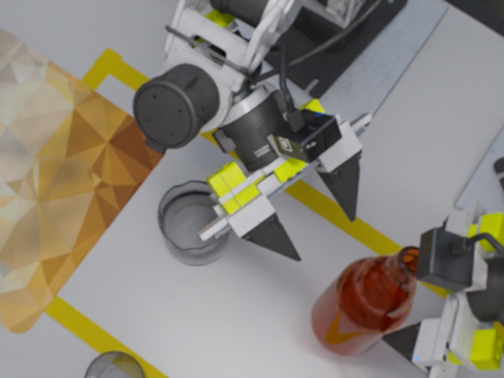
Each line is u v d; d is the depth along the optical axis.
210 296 0.983
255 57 0.646
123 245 1.000
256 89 0.715
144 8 1.102
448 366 0.673
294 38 1.069
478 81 1.077
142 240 1.002
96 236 1.001
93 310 0.975
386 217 1.017
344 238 1.007
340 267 0.996
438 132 1.053
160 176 1.028
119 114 1.052
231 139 0.720
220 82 0.661
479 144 1.049
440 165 1.039
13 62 1.073
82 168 1.028
